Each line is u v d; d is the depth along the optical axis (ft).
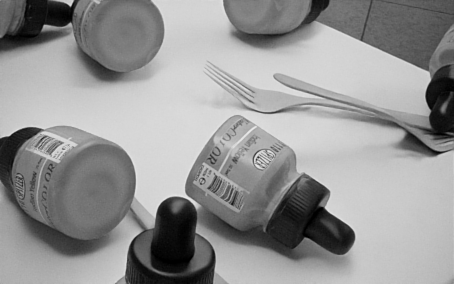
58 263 1.845
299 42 2.668
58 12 2.505
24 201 1.860
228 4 2.628
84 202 1.834
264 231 1.936
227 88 2.358
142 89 2.379
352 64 2.602
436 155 2.294
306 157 2.225
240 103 2.379
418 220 2.082
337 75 2.545
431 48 6.306
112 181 1.863
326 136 2.305
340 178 2.174
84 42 2.360
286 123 2.331
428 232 2.053
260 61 2.558
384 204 2.115
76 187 1.816
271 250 1.947
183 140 2.223
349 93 2.478
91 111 2.275
